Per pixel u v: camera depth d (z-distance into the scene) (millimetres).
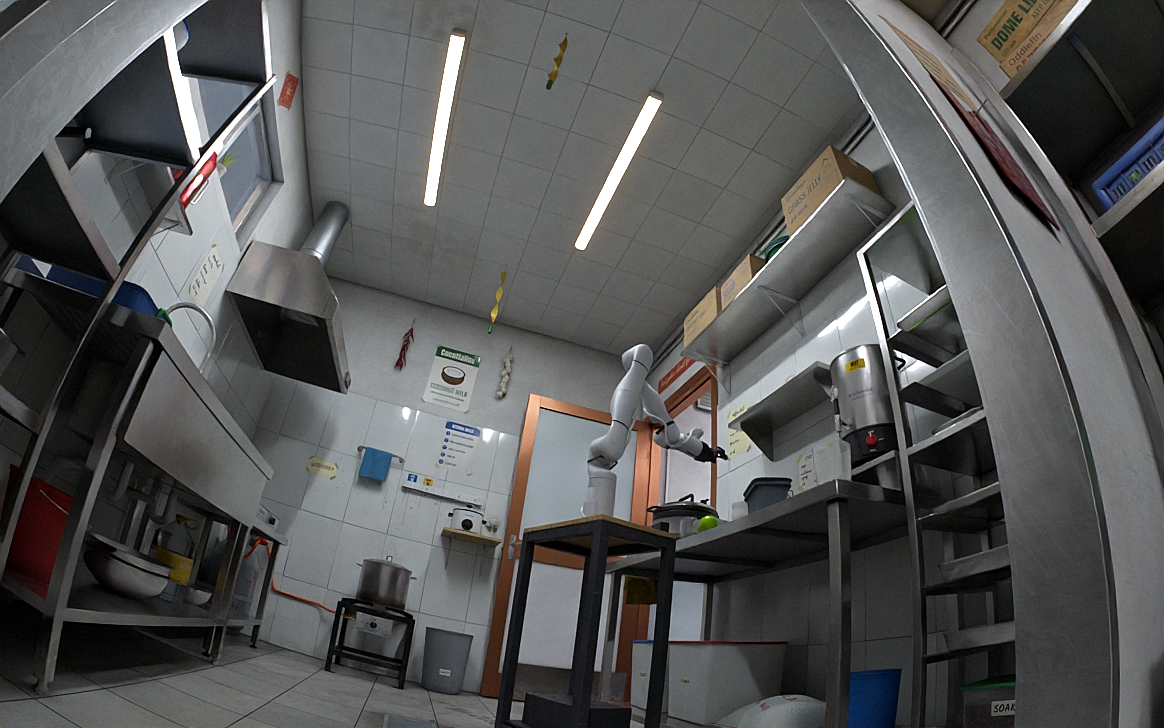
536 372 3972
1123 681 199
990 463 1069
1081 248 706
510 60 2166
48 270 932
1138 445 400
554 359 4076
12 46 118
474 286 3718
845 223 1901
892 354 1221
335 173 2863
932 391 1130
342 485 3110
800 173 2487
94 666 765
